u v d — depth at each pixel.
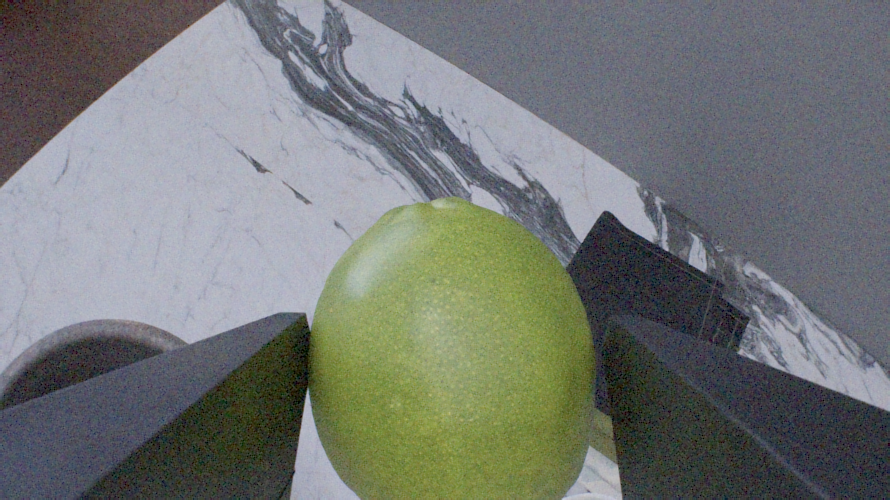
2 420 0.057
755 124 0.460
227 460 0.079
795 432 0.060
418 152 0.573
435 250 0.115
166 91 0.579
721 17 0.417
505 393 0.109
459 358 0.108
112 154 0.541
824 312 0.536
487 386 0.108
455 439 0.108
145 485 0.056
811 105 0.416
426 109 0.597
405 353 0.109
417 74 0.616
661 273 0.535
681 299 0.522
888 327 0.493
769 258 0.540
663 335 0.108
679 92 0.487
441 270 0.113
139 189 0.527
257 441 0.093
